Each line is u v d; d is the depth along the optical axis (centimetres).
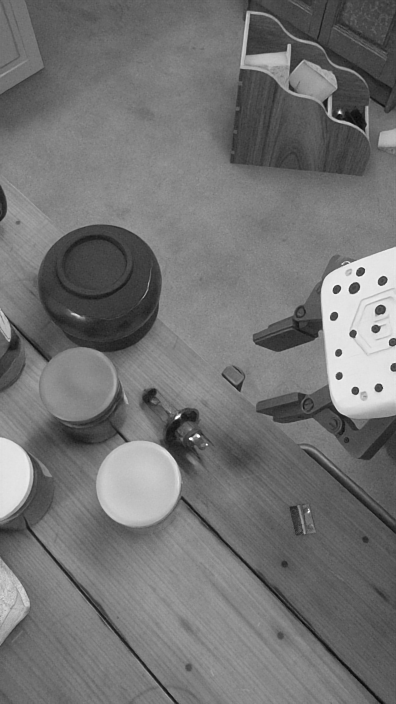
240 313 151.8
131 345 53.2
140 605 44.0
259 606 44.1
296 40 155.6
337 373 31.9
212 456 49.0
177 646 42.9
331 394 32.0
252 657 42.6
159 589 44.5
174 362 52.7
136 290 47.4
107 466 40.3
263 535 46.3
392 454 136.1
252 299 153.6
